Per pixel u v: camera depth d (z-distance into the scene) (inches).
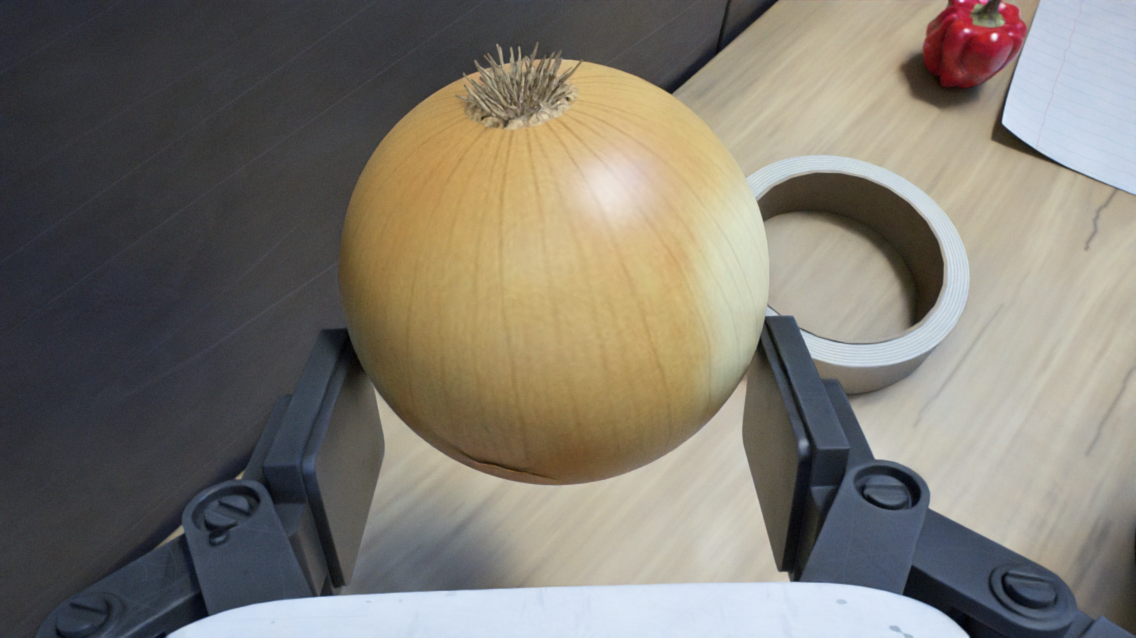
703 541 11.26
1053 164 14.70
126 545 10.54
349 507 5.73
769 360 5.76
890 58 15.76
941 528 4.80
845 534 4.50
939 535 4.76
